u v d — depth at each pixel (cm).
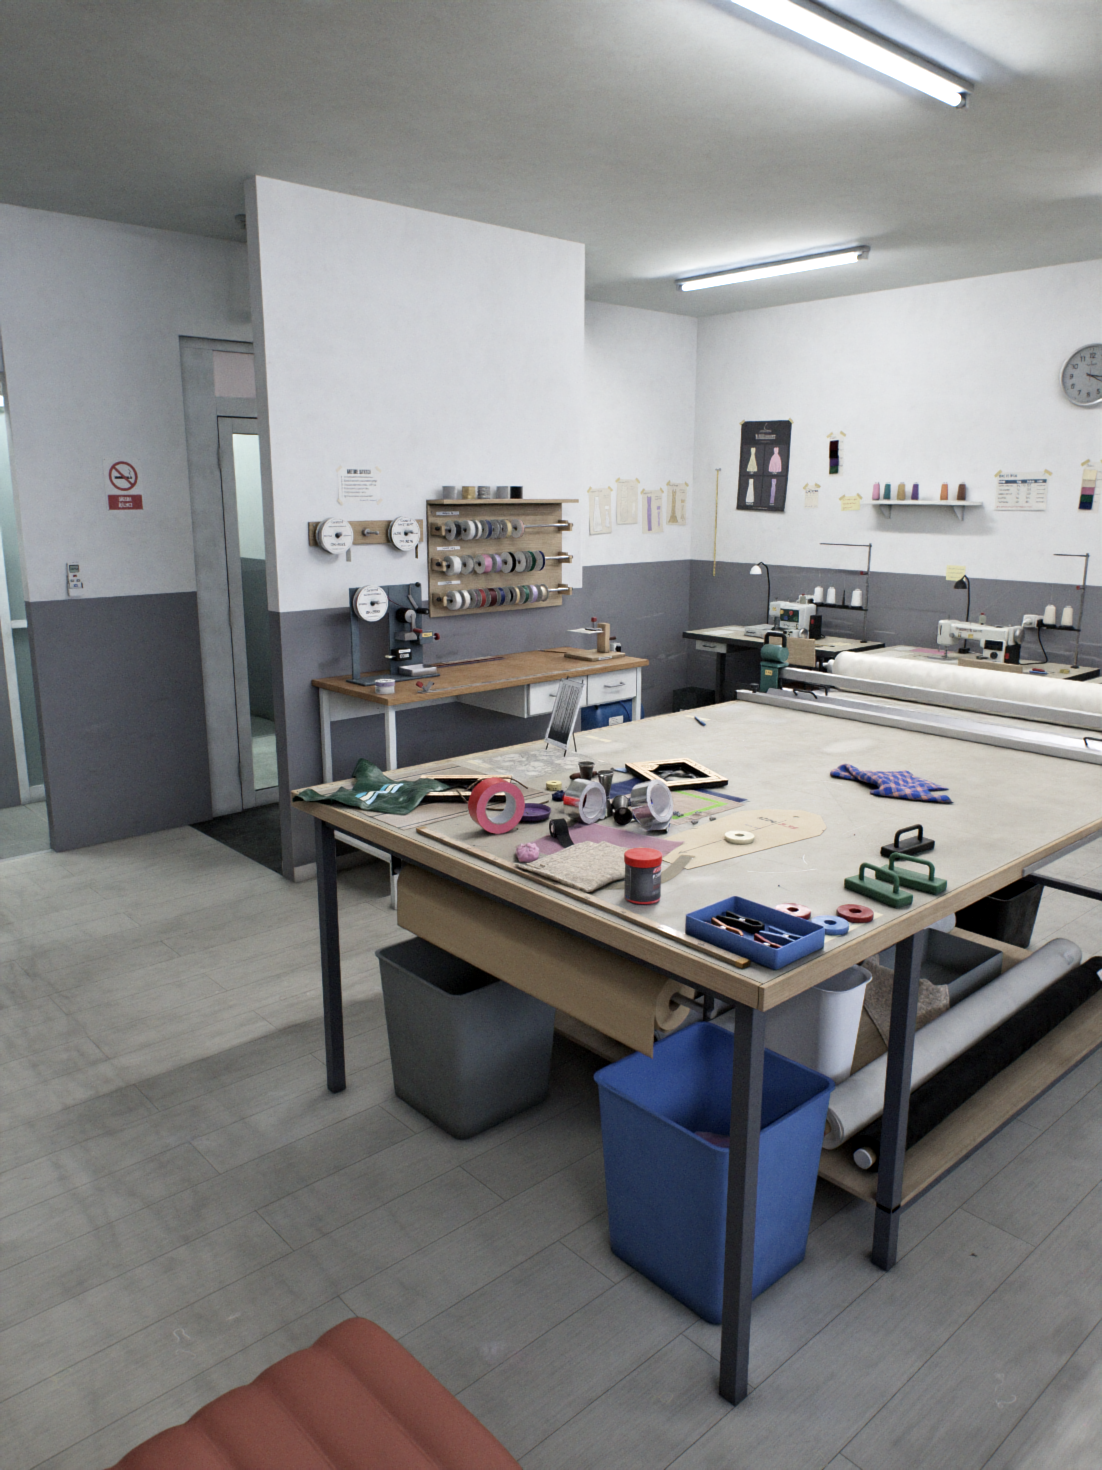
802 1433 199.2
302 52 295.6
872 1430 199.9
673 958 193.5
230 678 562.7
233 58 299.9
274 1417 148.3
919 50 293.1
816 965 188.6
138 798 537.0
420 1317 226.8
